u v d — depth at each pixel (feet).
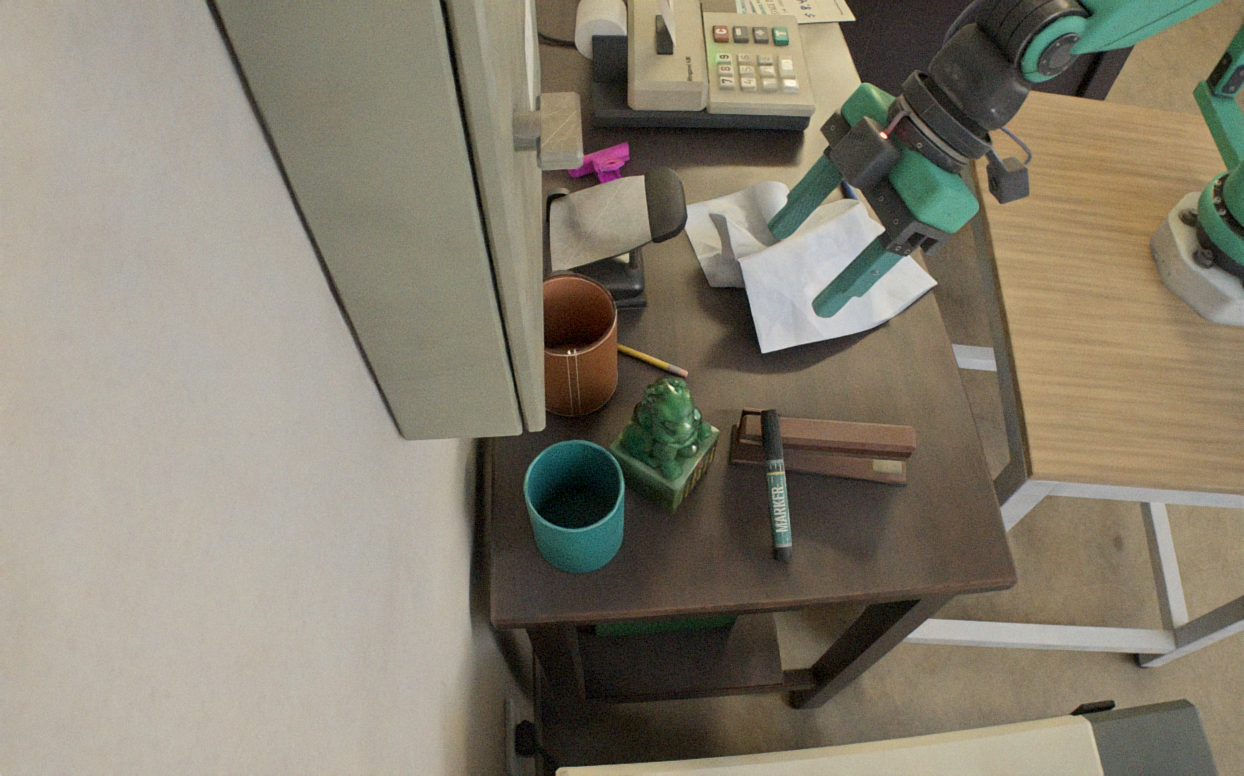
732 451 2.551
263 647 0.885
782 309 2.707
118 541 0.612
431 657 1.789
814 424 2.435
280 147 0.964
